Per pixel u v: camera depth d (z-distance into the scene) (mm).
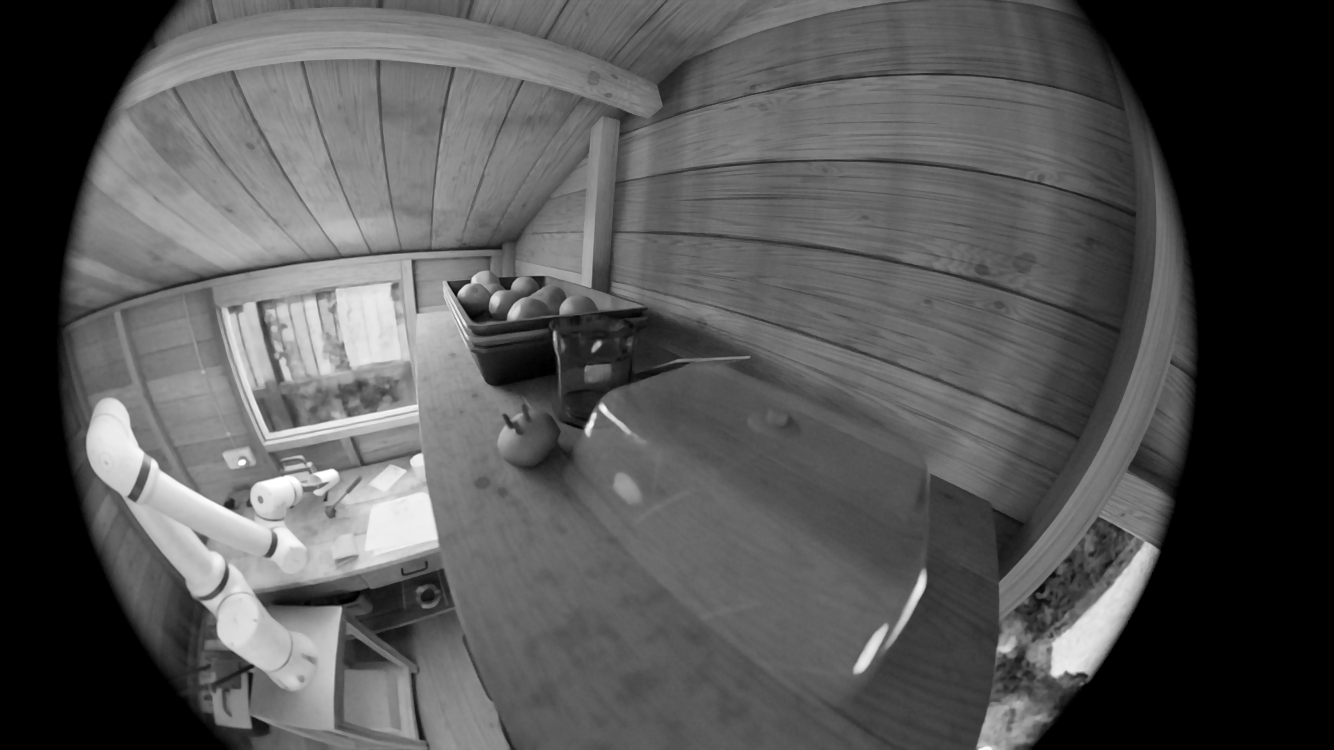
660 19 291
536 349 322
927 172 187
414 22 193
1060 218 90
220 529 248
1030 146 93
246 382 657
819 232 299
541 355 330
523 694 70
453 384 310
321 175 407
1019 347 144
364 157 424
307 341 1270
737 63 314
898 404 252
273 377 1123
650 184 507
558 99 446
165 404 366
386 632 873
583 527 161
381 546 716
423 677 734
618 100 416
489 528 150
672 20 293
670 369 348
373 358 1589
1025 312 136
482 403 281
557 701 69
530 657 86
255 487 439
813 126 268
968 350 187
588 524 164
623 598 120
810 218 304
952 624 69
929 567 109
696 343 485
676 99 417
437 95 353
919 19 121
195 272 397
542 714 63
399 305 1603
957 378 198
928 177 188
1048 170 86
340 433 941
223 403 584
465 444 219
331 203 514
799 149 291
